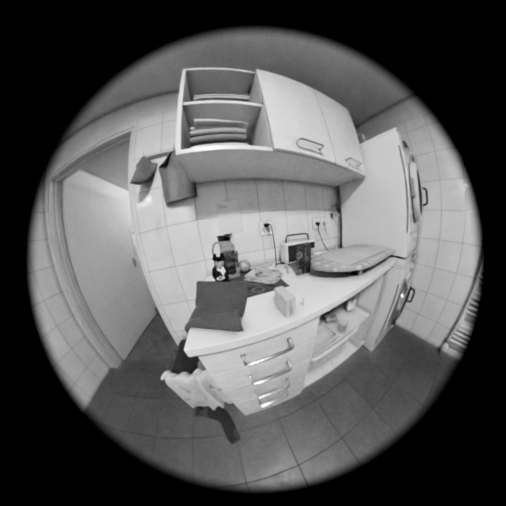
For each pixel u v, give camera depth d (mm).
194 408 482
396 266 506
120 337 796
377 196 542
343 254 554
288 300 280
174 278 661
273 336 295
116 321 820
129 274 1232
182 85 202
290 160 472
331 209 893
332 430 271
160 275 630
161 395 517
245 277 613
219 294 430
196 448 224
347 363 669
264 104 317
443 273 348
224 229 693
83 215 530
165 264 629
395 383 330
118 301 935
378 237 609
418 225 531
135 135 373
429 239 453
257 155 419
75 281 448
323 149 430
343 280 417
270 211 750
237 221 705
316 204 839
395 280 516
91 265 639
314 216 854
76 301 422
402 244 452
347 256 511
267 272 595
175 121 436
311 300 344
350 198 754
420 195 408
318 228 859
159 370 737
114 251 994
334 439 217
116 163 716
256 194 701
